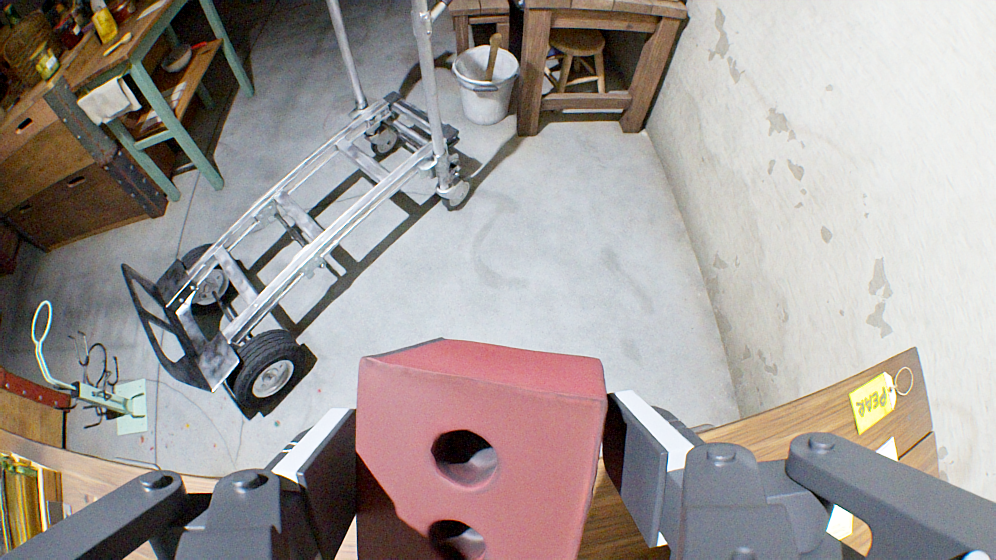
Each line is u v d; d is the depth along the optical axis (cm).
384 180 110.6
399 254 132.0
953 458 33.4
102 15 69.7
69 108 72.5
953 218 36.6
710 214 121.6
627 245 135.6
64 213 112.2
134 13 84.8
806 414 30.8
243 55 185.3
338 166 147.3
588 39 139.8
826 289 73.6
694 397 114.4
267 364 93.9
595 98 141.2
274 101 165.0
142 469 26.6
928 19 29.4
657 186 146.8
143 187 122.7
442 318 123.5
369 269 129.6
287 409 109.7
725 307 118.6
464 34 141.8
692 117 121.7
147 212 132.8
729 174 107.5
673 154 140.3
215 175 137.1
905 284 49.9
